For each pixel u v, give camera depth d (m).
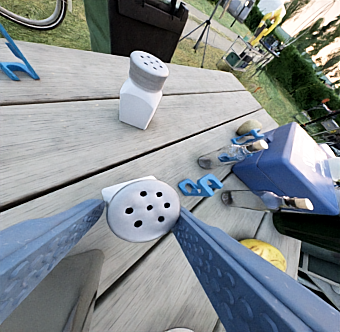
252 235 0.197
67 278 0.072
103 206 0.069
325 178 0.207
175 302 0.117
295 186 0.176
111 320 0.095
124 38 0.322
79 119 0.147
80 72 0.176
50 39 0.998
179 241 0.053
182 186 0.165
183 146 0.209
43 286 0.068
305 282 0.897
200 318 0.121
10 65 0.131
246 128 0.282
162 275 0.121
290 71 4.804
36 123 0.126
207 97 0.325
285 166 0.164
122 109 0.146
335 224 0.169
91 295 0.063
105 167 0.143
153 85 0.112
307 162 0.197
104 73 0.195
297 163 0.174
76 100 0.161
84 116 0.152
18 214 0.095
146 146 0.175
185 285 0.127
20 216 0.095
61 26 1.104
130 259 0.115
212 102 0.326
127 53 0.363
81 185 0.121
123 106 0.141
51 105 0.139
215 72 0.433
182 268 0.132
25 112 0.125
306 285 0.895
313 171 0.192
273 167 0.176
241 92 0.474
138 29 0.320
